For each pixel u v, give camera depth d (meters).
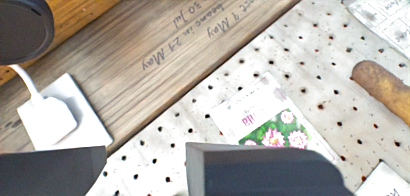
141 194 0.240
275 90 0.260
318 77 0.304
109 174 0.251
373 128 0.237
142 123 0.262
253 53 0.282
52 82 0.288
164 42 0.289
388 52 0.263
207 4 0.302
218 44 0.279
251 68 0.276
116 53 0.292
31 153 0.075
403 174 0.220
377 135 0.234
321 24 0.286
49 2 0.260
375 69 0.222
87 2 0.288
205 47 0.280
